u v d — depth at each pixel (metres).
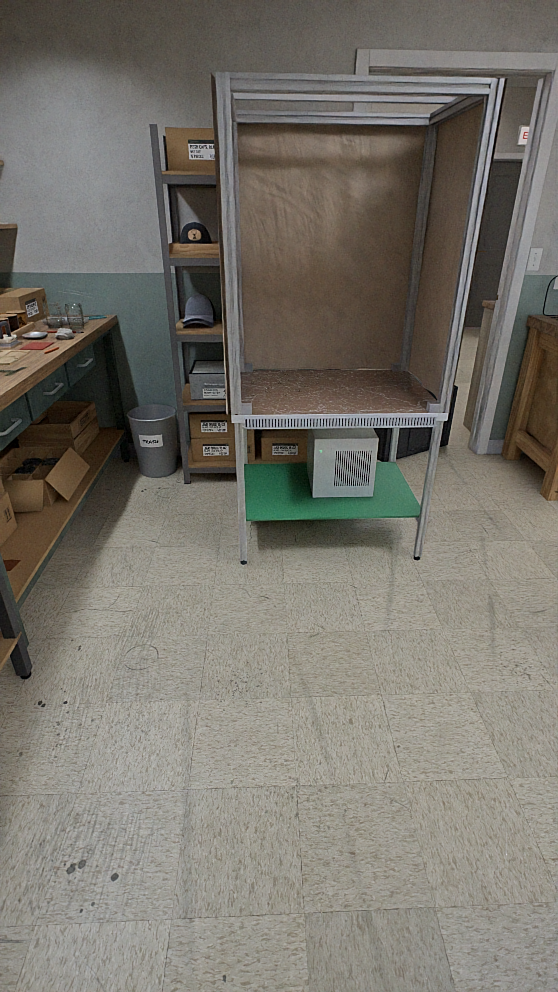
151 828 1.354
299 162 2.193
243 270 2.383
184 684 1.769
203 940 1.146
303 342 2.562
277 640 1.955
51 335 2.456
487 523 2.712
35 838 1.330
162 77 2.470
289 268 2.385
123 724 1.629
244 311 2.469
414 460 3.403
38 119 2.529
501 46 2.467
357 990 1.074
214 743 1.572
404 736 1.599
